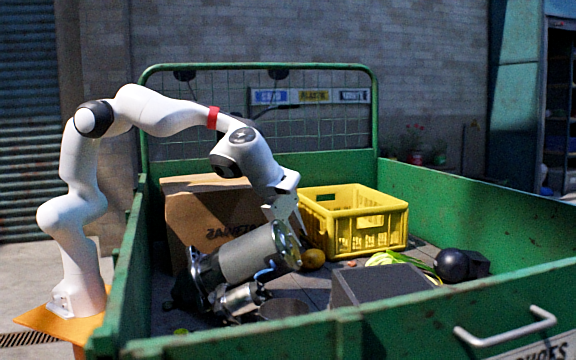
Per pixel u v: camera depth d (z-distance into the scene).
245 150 0.995
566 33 4.718
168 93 3.516
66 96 3.270
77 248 1.221
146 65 3.422
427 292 0.506
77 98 3.299
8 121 3.152
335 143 4.053
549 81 4.744
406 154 4.314
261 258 0.938
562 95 4.848
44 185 3.318
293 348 0.447
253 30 3.639
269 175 1.048
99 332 0.389
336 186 1.724
